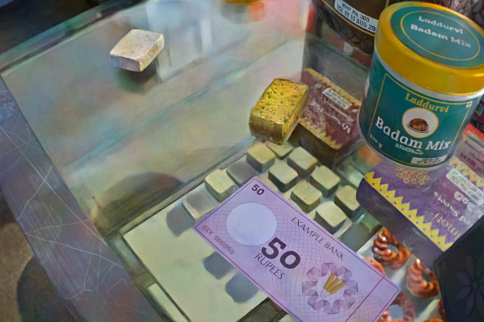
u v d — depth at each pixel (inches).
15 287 62.54
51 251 11.11
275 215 11.80
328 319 9.81
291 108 13.12
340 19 16.37
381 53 11.09
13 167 13.08
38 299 61.40
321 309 9.99
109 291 10.39
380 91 11.77
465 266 9.17
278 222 11.65
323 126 23.23
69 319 59.50
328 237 11.30
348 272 10.60
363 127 13.37
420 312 25.76
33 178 12.78
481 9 11.64
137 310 10.07
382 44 10.92
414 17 11.32
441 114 10.78
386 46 10.73
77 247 11.21
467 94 10.10
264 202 12.08
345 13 15.90
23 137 13.95
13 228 69.93
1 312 59.49
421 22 11.15
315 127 23.21
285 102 13.32
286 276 10.61
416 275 26.38
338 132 22.93
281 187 32.12
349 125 23.26
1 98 15.39
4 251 66.85
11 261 65.64
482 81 9.91
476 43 10.59
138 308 10.10
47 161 13.22
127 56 15.67
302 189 31.18
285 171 32.27
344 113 23.87
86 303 10.15
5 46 107.82
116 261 10.95
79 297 10.25
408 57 10.11
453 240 18.16
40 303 60.97
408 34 10.71
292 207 11.95
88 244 11.28
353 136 22.77
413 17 11.32
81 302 10.16
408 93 10.83
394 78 10.96
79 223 11.71
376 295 10.14
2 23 116.77
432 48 10.32
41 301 61.21
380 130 12.46
